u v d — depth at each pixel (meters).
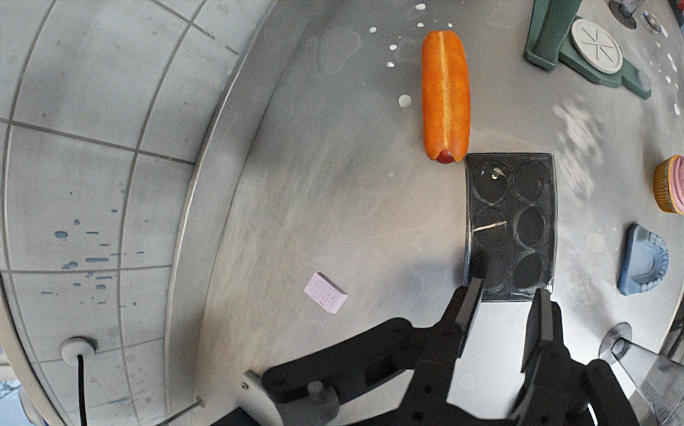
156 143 0.214
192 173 0.271
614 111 0.125
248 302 0.299
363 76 0.256
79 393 0.100
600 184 0.136
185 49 0.196
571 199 0.152
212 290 0.335
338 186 0.257
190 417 0.372
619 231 0.121
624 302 0.104
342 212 0.252
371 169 0.243
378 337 0.078
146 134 0.200
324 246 0.257
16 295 0.077
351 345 0.076
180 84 0.211
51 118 0.101
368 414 0.211
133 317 0.235
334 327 0.243
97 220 0.173
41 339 0.099
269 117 0.312
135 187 0.207
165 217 0.255
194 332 0.334
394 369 0.080
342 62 0.271
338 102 0.267
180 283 0.285
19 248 0.087
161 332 0.286
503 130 0.188
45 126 0.098
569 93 0.153
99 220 0.175
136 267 0.231
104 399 0.177
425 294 0.207
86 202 0.157
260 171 0.308
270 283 0.285
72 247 0.148
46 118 0.096
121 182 0.190
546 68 0.160
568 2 0.079
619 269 0.115
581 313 0.132
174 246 0.279
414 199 0.221
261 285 0.291
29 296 0.094
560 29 0.108
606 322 0.113
